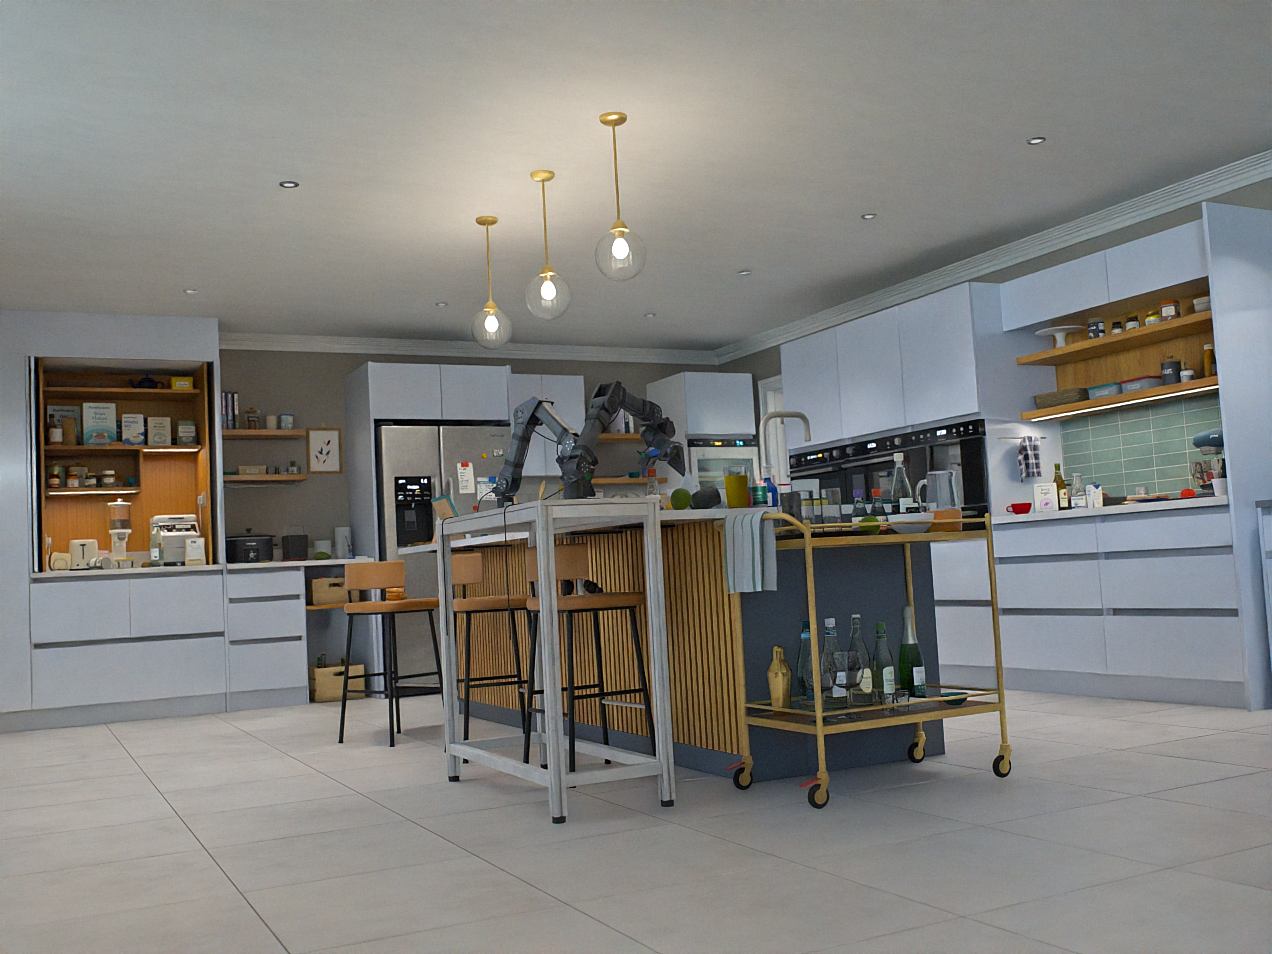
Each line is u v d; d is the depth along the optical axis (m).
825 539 3.705
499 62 4.143
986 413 6.553
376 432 8.070
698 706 4.388
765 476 4.423
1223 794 3.481
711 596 4.290
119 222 5.661
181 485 8.072
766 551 3.772
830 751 4.239
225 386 8.266
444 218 5.889
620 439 9.379
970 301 6.575
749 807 3.689
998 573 6.413
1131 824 3.175
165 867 3.292
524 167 5.220
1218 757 4.080
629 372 9.679
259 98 4.330
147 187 5.200
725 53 4.170
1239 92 4.782
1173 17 4.066
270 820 3.895
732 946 2.344
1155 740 4.509
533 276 7.121
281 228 5.901
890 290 7.946
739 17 3.901
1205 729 4.702
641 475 9.634
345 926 2.627
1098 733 4.759
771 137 5.018
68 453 7.674
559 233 6.257
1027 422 6.682
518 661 5.336
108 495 7.863
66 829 3.918
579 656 5.290
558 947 2.398
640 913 2.606
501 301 7.717
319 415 8.537
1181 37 4.231
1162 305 5.932
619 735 4.964
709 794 3.938
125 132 4.572
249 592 7.638
